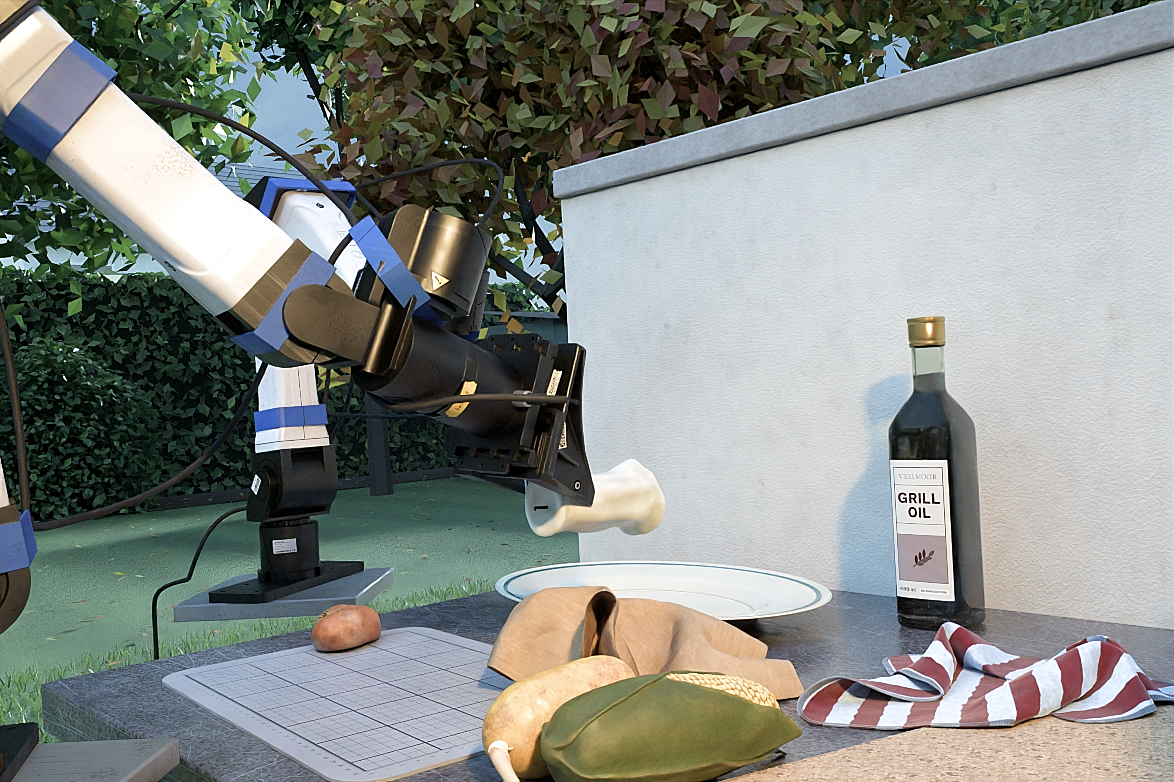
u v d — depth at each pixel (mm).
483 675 833
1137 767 569
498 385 731
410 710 750
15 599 567
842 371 1099
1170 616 879
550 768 560
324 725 725
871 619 965
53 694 868
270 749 688
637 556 1323
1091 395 919
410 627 1022
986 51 963
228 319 671
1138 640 844
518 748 586
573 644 760
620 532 1343
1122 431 901
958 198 1000
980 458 994
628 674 622
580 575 1156
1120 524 905
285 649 968
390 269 672
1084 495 926
